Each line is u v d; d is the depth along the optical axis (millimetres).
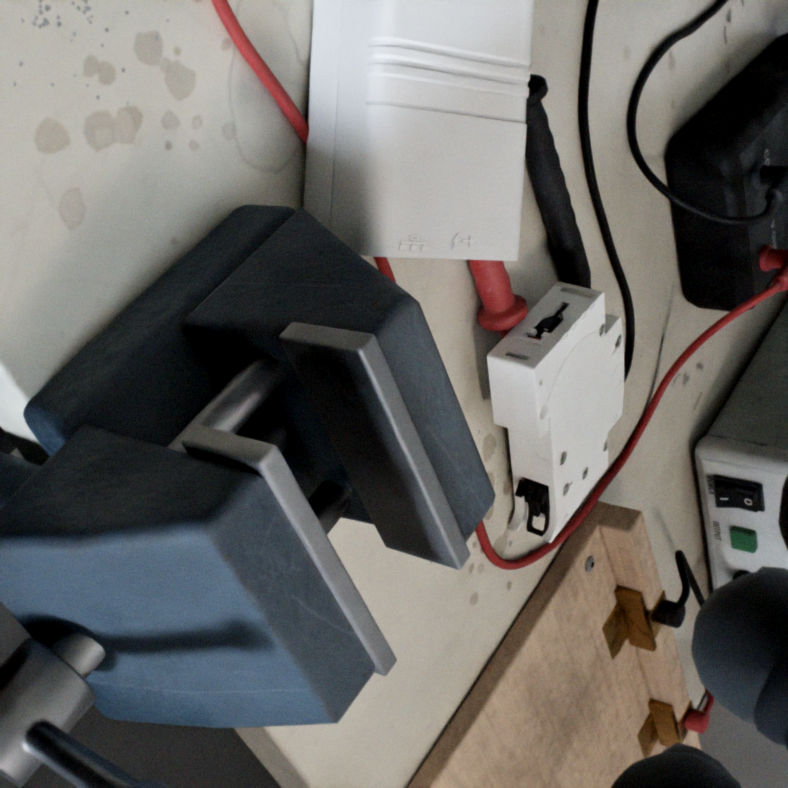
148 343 216
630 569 424
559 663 408
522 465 361
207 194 248
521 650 382
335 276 209
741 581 93
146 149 232
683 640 539
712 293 454
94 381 211
